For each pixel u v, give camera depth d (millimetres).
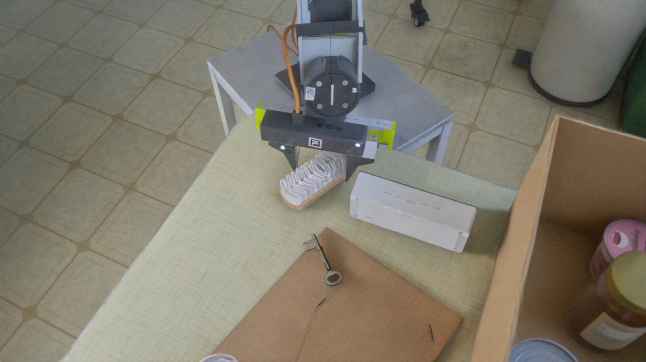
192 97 1902
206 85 1937
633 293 513
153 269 682
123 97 1910
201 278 674
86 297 1453
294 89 580
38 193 1665
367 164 776
